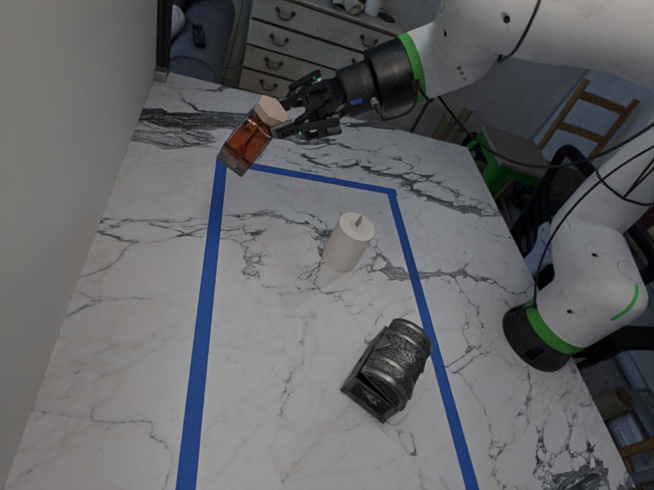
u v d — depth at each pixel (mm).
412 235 966
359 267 843
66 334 572
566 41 448
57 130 460
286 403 613
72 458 484
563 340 761
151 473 501
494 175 1816
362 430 624
